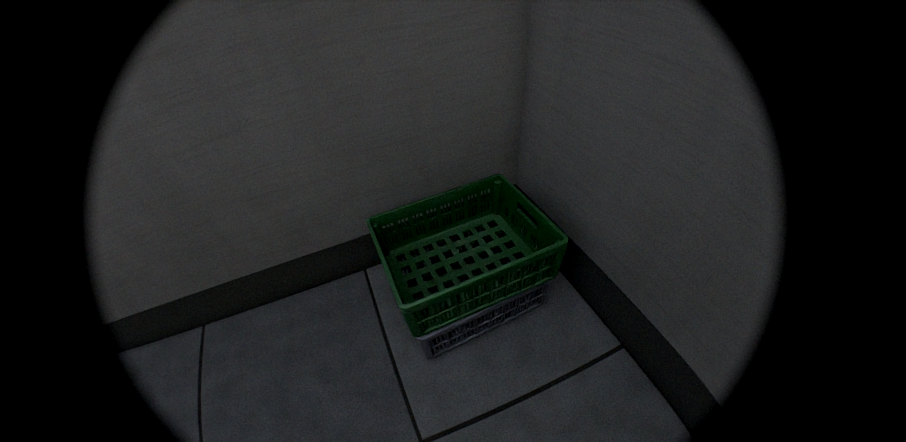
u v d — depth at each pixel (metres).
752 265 0.400
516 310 0.848
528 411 0.712
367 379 0.813
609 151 0.618
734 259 0.430
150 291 0.806
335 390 0.798
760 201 0.362
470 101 0.785
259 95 0.592
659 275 0.602
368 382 0.807
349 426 0.728
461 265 0.837
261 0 0.481
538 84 0.750
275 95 0.605
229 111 0.589
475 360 0.821
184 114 0.556
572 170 0.757
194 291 0.872
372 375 0.820
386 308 0.966
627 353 0.777
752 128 0.339
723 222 0.432
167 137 0.570
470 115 0.814
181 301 0.876
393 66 0.655
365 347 0.881
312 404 0.774
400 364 0.835
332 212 0.869
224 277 0.881
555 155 0.800
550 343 0.829
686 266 0.529
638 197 0.589
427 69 0.687
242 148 0.652
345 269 1.055
